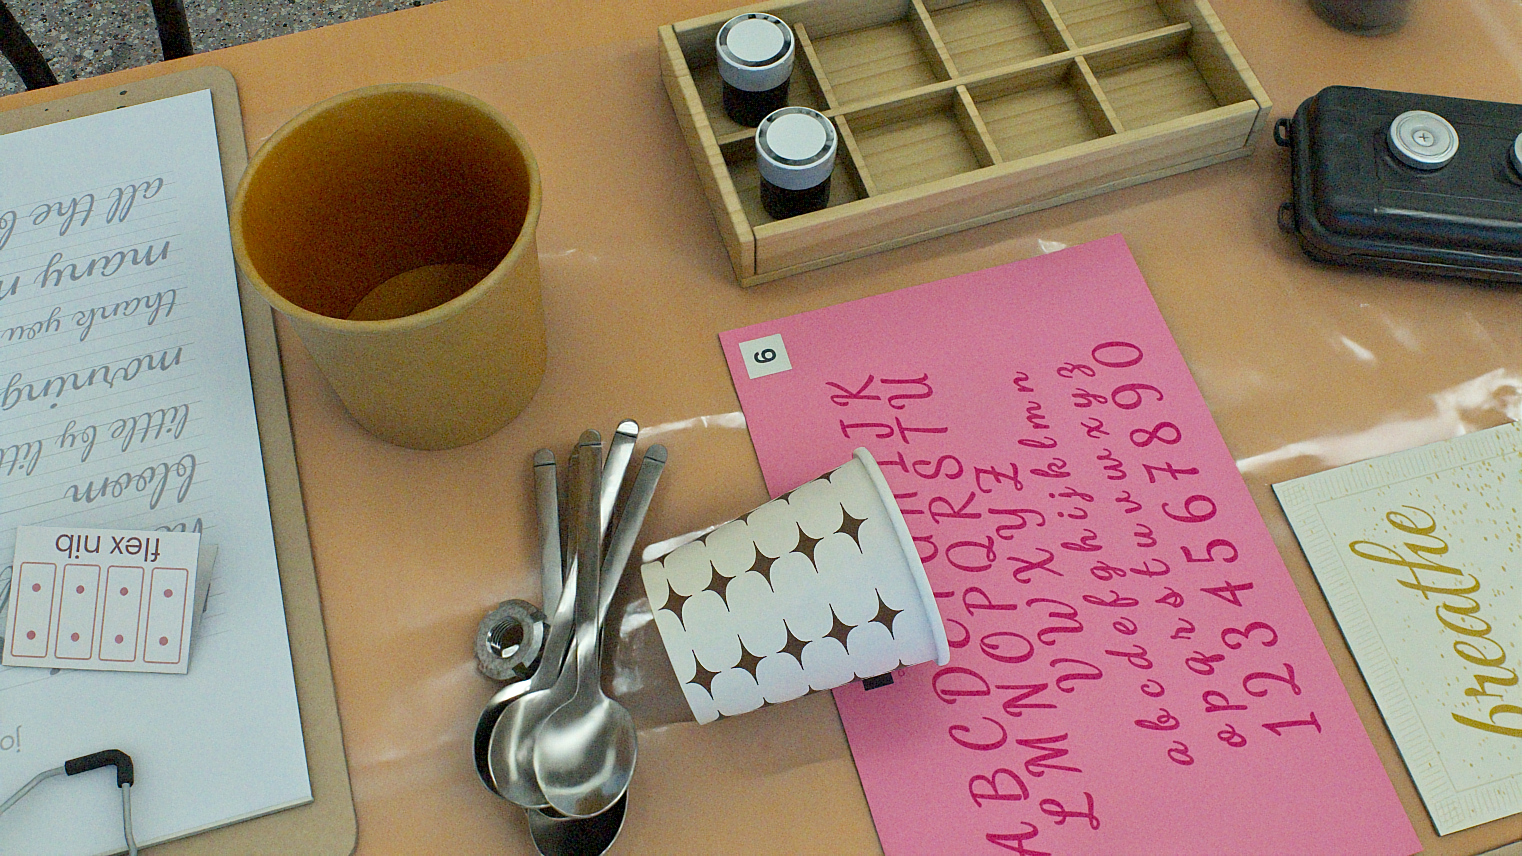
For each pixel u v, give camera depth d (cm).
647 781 47.6
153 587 49.1
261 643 49.3
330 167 50.8
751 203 58.0
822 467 52.9
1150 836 46.5
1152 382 54.4
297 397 54.6
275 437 53.4
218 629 49.5
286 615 50.0
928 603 43.8
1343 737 47.8
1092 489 52.4
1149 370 54.6
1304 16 63.6
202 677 48.7
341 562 51.3
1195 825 46.6
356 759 47.9
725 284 56.9
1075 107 60.3
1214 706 48.5
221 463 52.6
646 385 54.7
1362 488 52.3
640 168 59.7
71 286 56.3
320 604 50.4
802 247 55.6
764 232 54.3
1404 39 62.9
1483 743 47.7
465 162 51.7
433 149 51.6
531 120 60.9
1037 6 61.9
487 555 51.4
